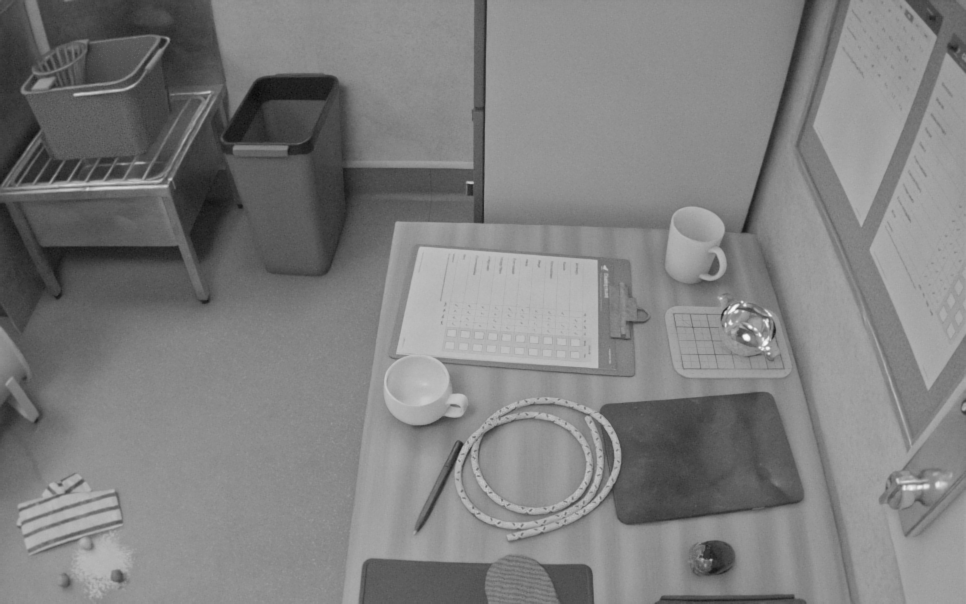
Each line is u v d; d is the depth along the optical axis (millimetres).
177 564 1517
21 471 1638
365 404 1853
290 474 1705
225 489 1664
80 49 1727
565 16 971
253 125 2000
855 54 814
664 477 883
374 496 866
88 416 1777
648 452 908
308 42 1980
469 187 1626
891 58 723
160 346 1954
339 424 1809
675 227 1070
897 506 517
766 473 885
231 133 1846
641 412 949
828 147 915
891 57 723
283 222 1984
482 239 1176
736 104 1067
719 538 832
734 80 1036
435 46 2002
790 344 1043
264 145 1772
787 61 1004
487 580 791
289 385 1884
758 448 911
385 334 1039
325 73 2062
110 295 2082
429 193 2395
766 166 1206
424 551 819
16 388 1627
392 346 1021
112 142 1748
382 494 868
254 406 1834
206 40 1942
